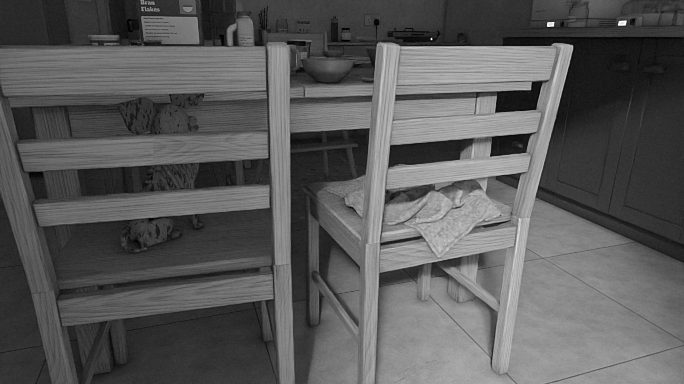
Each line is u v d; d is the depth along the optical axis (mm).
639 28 1867
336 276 1757
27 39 2719
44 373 1240
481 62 888
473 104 1373
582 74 2197
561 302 1594
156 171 931
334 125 1250
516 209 1108
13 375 1232
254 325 1454
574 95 2253
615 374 1252
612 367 1279
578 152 2263
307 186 1321
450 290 1616
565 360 1305
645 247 2024
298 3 3805
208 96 1081
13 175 681
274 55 705
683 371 1265
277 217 824
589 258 1918
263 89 732
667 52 1801
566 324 1471
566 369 1270
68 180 1069
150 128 905
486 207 1084
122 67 667
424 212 1094
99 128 1065
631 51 1943
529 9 3246
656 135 1881
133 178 1826
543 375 1246
